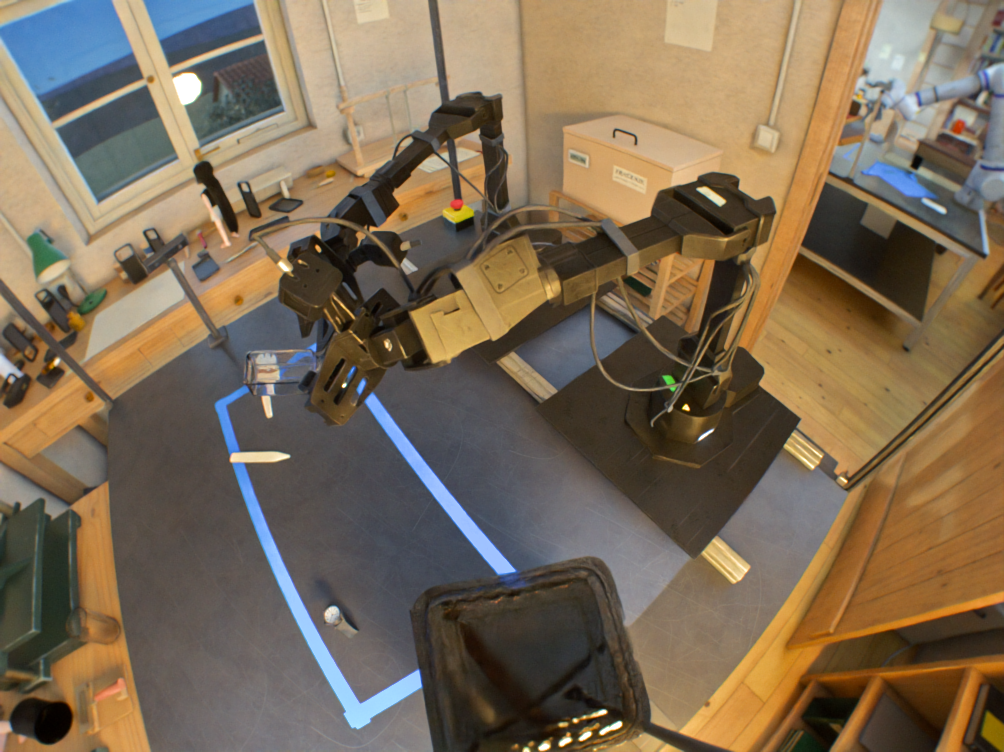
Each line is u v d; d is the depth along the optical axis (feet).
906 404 5.224
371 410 2.675
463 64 5.579
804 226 4.075
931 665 1.686
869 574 2.873
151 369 3.609
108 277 4.101
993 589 1.344
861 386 5.601
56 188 3.216
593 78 5.257
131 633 1.639
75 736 1.391
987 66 8.560
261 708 1.461
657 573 1.862
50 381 2.907
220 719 1.397
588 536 2.040
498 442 2.461
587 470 2.294
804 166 3.533
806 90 3.059
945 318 6.508
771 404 2.310
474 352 2.944
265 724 1.409
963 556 1.758
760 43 3.135
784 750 2.421
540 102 6.412
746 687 3.207
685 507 1.963
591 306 1.368
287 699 1.506
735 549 1.875
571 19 4.818
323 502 2.255
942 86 4.348
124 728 1.484
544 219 8.248
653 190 4.171
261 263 3.781
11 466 2.775
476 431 2.522
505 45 5.722
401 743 1.392
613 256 1.129
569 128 4.648
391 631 1.766
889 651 3.019
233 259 3.859
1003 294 6.236
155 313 3.398
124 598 1.777
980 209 4.949
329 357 1.220
